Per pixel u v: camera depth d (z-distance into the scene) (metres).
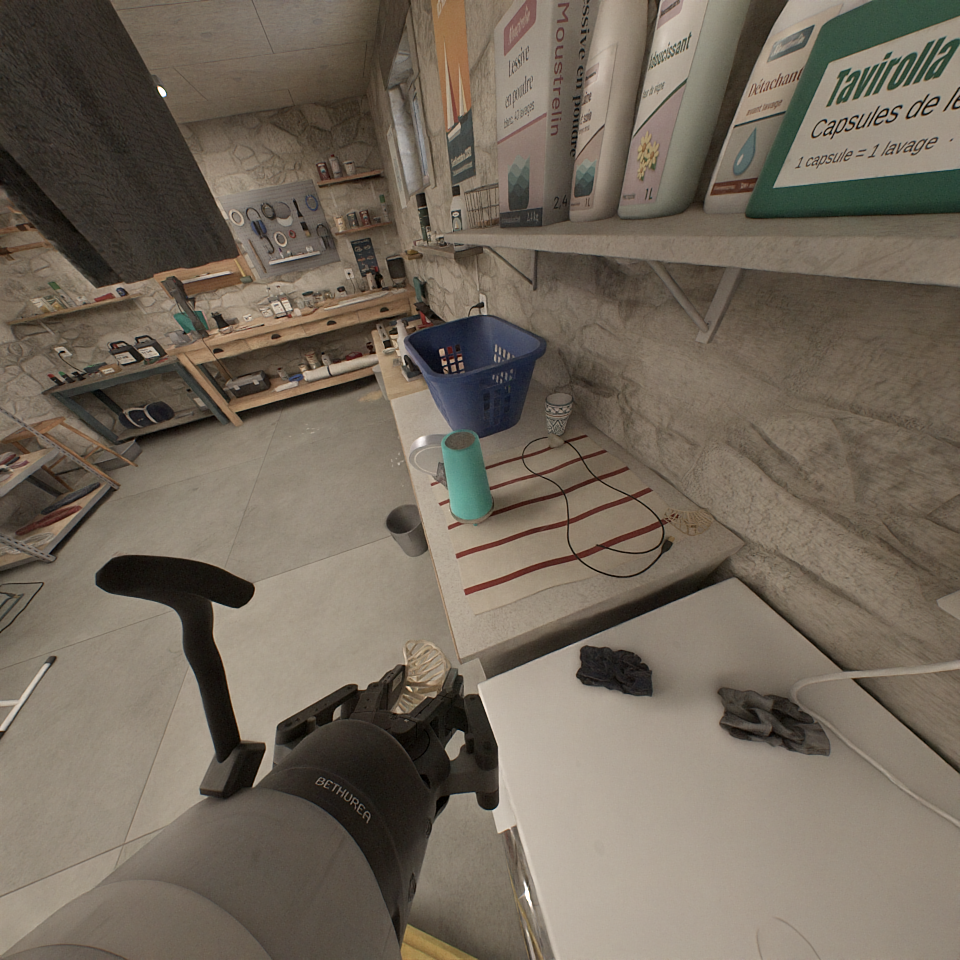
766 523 0.494
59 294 2.603
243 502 2.311
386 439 2.664
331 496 2.199
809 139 0.213
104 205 0.268
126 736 1.251
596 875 0.332
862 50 0.183
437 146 1.352
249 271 2.952
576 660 0.485
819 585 0.448
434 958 0.690
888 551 0.367
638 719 0.421
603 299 0.683
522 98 0.487
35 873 0.994
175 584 0.051
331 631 1.446
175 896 0.056
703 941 0.294
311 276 3.141
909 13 0.165
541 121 0.463
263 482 2.469
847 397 0.359
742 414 0.477
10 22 0.231
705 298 0.476
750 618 0.491
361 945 0.064
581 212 0.475
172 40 1.450
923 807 0.331
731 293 0.432
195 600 0.063
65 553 2.192
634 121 0.497
